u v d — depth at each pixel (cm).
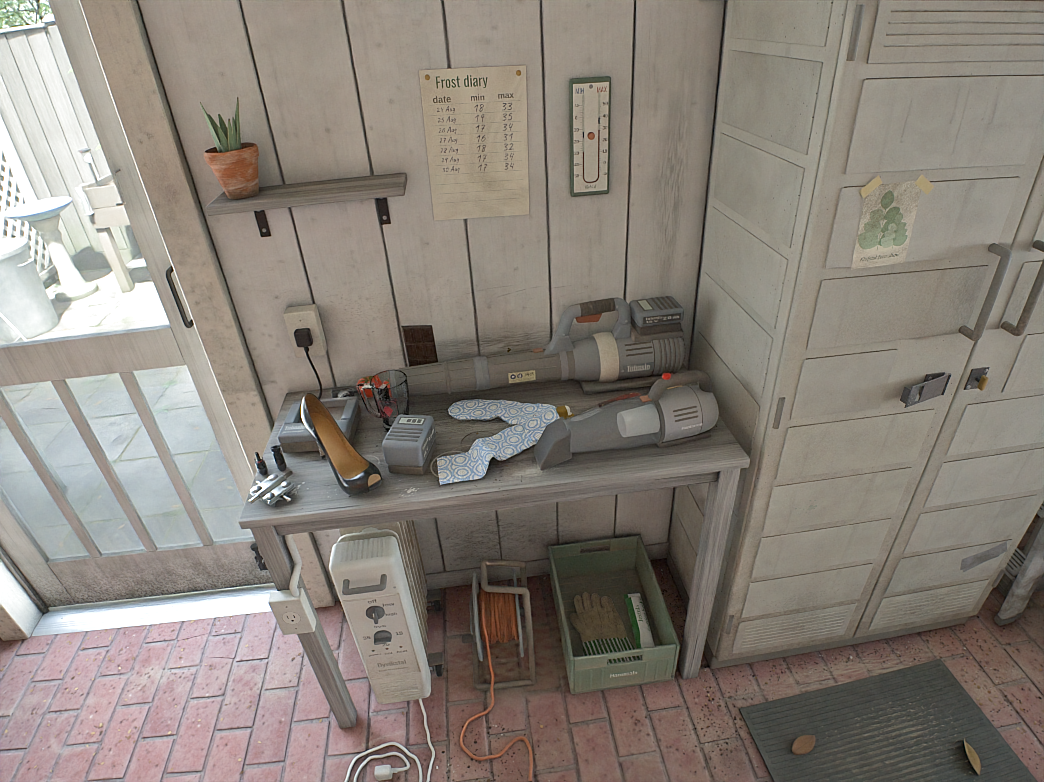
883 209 93.7
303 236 129.0
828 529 135.3
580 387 143.6
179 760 151.3
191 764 150.3
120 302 421.2
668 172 130.8
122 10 100.5
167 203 119.4
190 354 150.3
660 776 143.0
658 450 122.2
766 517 130.4
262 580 197.4
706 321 142.2
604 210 133.9
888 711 151.2
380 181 118.7
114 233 471.1
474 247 135.1
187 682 170.4
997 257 101.4
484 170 125.8
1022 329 105.2
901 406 117.8
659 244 139.8
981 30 80.2
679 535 181.4
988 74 84.0
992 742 141.8
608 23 113.5
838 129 86.3
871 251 97.6
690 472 118.0
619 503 184.4
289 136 117.8
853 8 77.7
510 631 159.9
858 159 88.8
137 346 147.4
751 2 102.8
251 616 189.3
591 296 145.1
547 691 163.7
